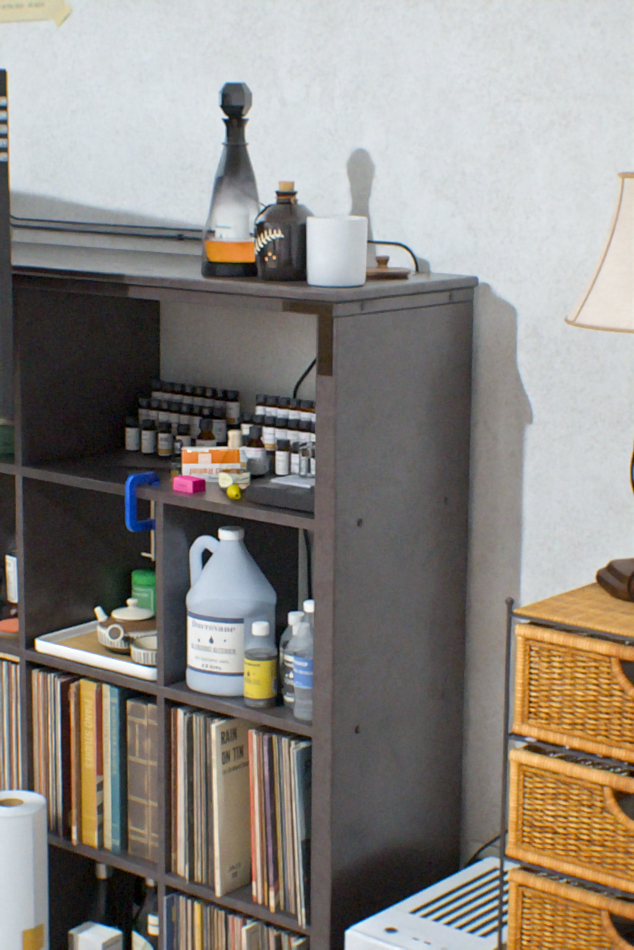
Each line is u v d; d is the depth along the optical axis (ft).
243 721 11.235
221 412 12.011
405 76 11.221
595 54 10.407
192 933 11.550
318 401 10.229
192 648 11.171
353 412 10.285
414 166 11.269
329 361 10.134
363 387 10.325
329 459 10.236
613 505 10.727
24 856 11.659
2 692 12.338
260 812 11.017
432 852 11.411
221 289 10.507
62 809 12.029
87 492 12.303
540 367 10.907
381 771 10.902
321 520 10.331
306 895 10.780
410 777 11.134
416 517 10.855
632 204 9.439
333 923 10.727
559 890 9.561
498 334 11.057
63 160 13.119
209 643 11.086
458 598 11.287
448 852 11.546
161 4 12.354
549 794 9.941
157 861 11.703
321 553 10.363
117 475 11.581
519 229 10.868
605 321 9.383
